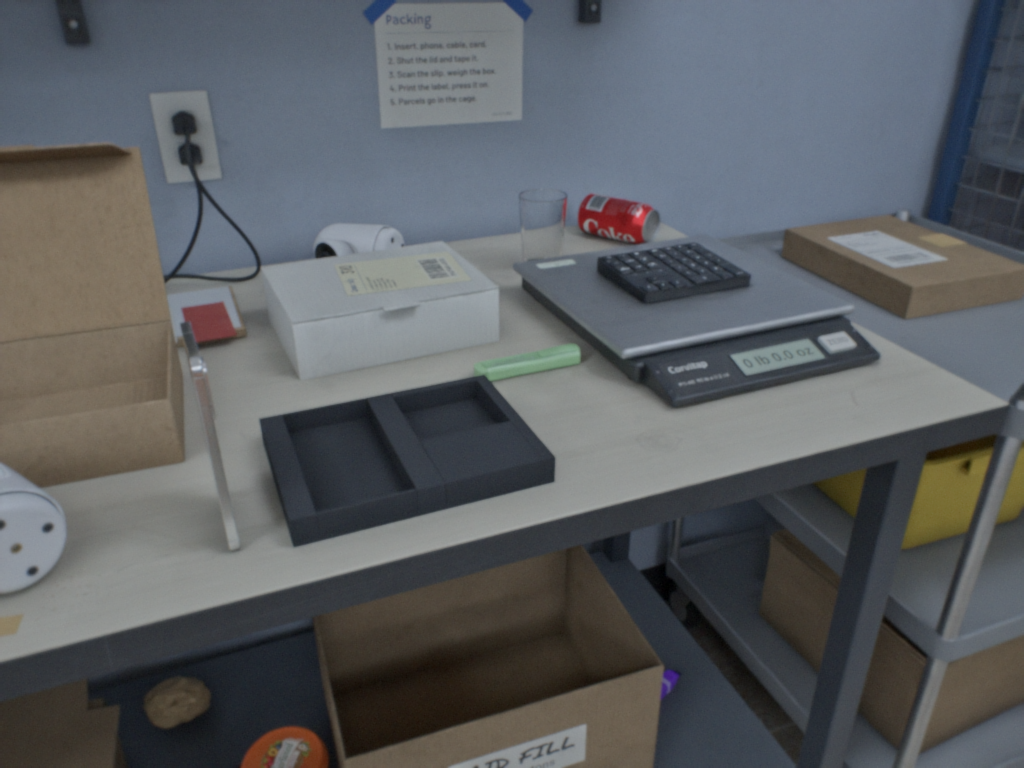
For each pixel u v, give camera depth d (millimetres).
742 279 970
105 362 839
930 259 1240
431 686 1350
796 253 1368
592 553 1720
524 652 1414
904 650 1265
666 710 1310
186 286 1108
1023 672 1360
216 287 1071
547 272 1027
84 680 1164
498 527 644
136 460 712
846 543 1264
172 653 573
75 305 819
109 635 548
